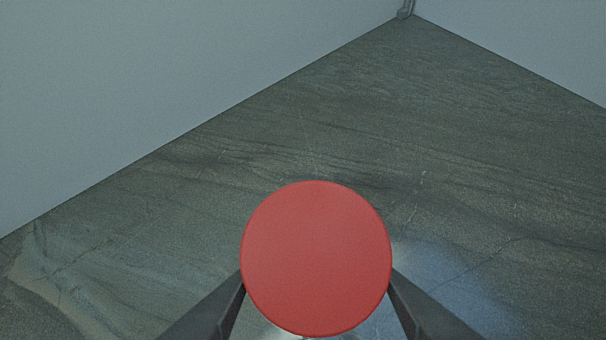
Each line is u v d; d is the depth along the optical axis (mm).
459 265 324
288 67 530
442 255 332
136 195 432
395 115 459
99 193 442
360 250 127
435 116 448
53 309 350
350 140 442
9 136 332
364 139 440
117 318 335
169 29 359
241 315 322
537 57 459
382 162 413
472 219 351
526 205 353
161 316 331
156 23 345
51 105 337
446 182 383
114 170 457
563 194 354
